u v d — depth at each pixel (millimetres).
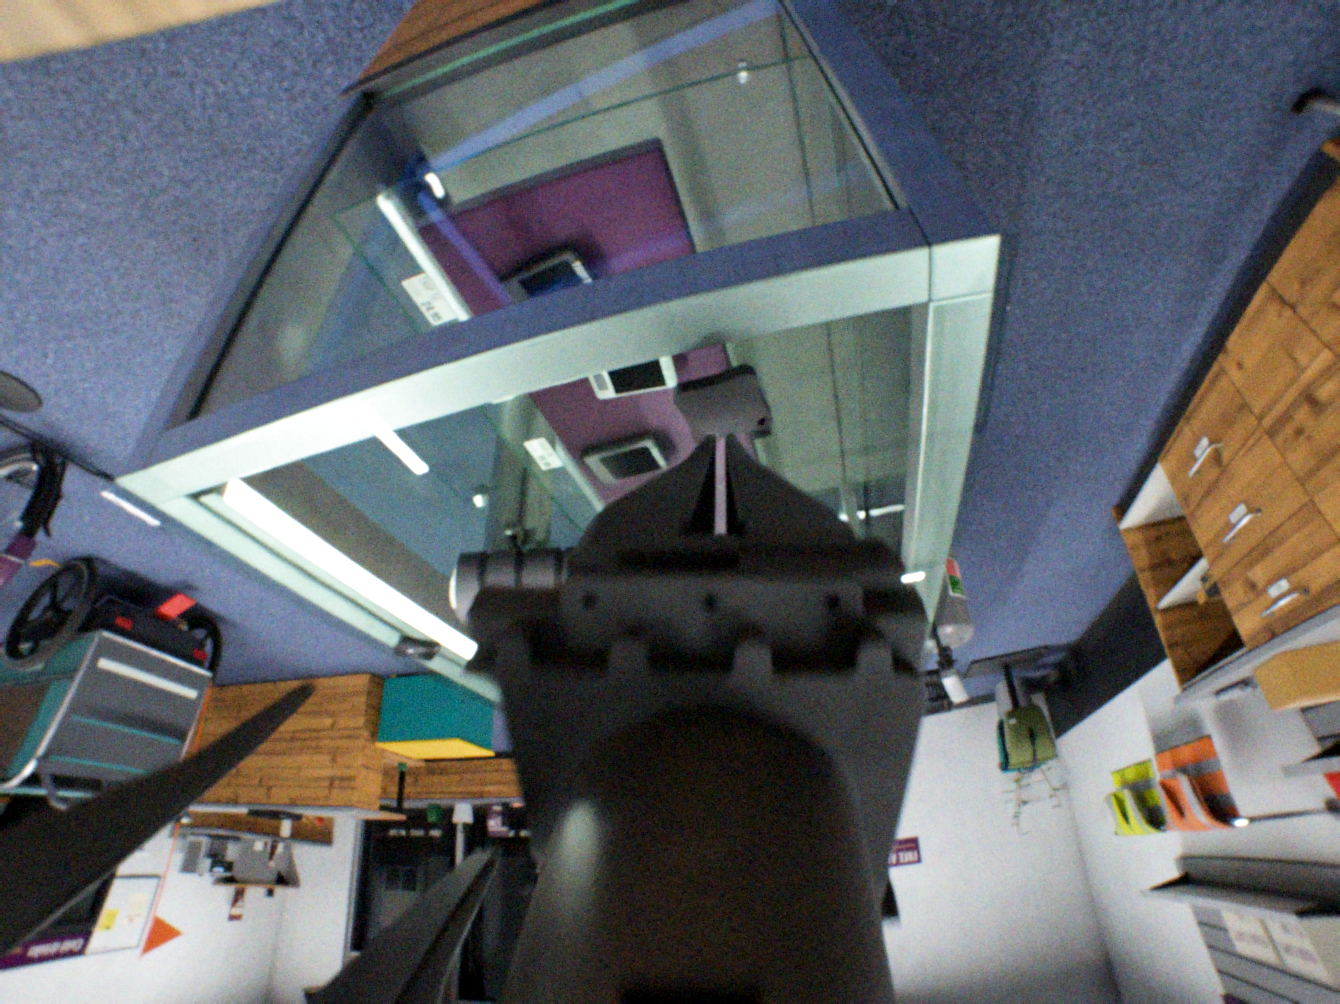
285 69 912
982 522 2427
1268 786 2058
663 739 100
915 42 947
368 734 3433
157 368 1453
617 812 87
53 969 3758
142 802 93
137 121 950
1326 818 1809
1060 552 2725
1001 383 1729
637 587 104
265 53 887
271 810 3284
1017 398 1788
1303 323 1192
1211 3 885
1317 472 1225
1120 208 1222
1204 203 1202
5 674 2173
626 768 96
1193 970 2719
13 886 80
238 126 981
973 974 3950
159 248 1165
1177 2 883
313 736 3454
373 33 885
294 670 3569
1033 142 1101
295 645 3201
